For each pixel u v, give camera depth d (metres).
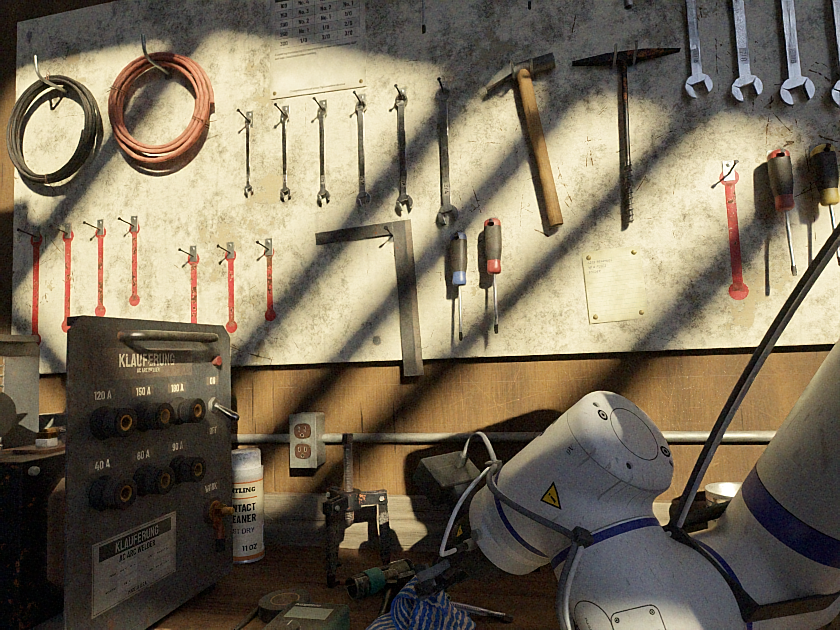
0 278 1.371
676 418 0.993
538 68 1.045
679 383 0.996
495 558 0.550
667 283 0.990
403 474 1.102
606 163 1.029
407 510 1.070
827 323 0.928
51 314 1.299
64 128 1.326
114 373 0.722
